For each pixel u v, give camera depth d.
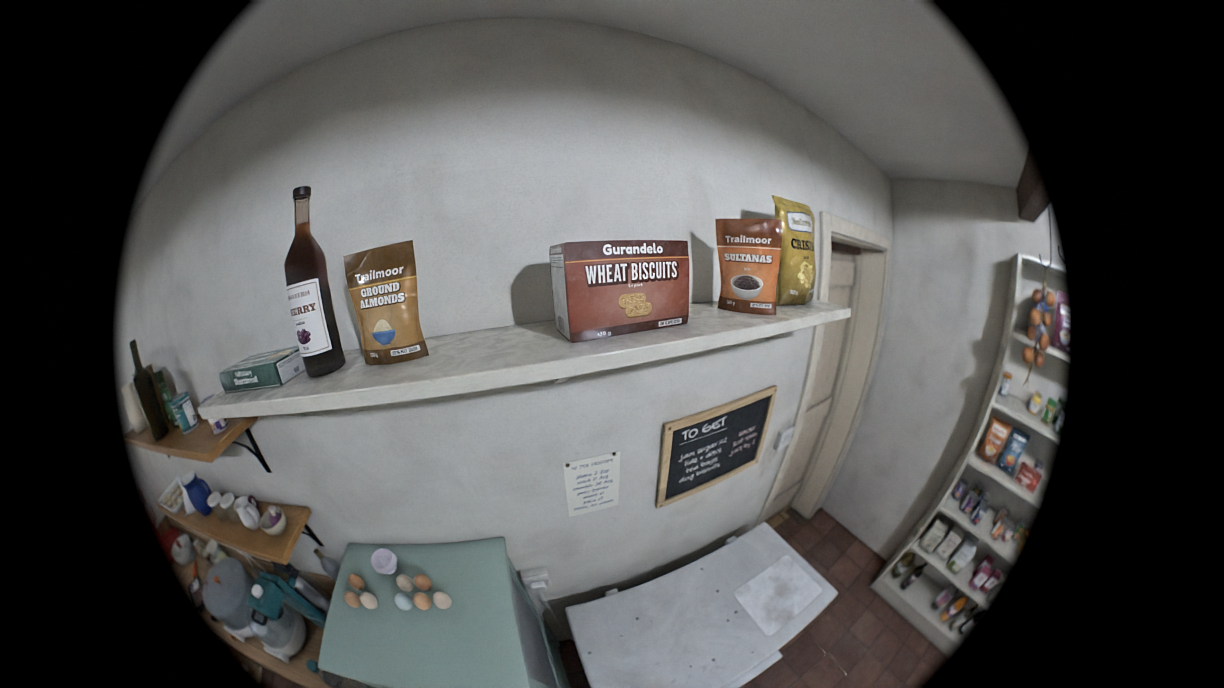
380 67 0.282
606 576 0.858
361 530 0.516
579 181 0.481
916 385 0.937
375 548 0.518
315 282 0.274
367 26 0.201
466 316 0.487
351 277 0.305
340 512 0.484
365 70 0.271
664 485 0.746
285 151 0.259
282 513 0.345
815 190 0.674
